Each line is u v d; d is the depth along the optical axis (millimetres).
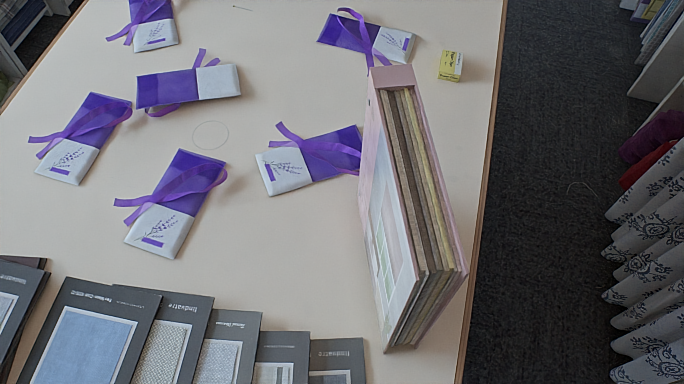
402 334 649
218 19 1046
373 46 1004
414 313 565
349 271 767
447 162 875
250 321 707
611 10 2464
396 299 548
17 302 703
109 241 780
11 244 772
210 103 928
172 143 880
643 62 2204
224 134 893
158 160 861
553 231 1814
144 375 667
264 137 892
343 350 701
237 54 995
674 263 1328
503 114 2090
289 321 725
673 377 1313
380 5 1081
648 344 1428
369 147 633
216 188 835
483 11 1082
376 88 551
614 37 2361
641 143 1846
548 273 1730
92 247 774
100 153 865
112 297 723
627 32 2384
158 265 763
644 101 2155
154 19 1032
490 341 1604
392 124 532
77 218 799
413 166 506
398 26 1049
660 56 1949
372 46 1007
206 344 691
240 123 906
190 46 1003
